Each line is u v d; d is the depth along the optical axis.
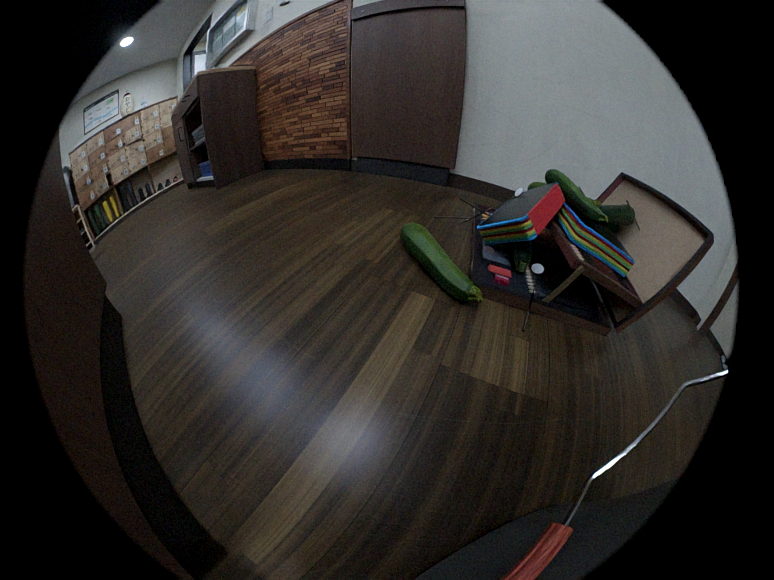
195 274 0.328
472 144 0.604
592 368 0.183
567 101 0.300
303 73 0.635
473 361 0.219
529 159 0.524
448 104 0.524
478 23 0.246
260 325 0.250
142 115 0.676
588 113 0.275
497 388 0.190
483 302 0.290
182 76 0.796
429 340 0.243
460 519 0.089
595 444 0.102
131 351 0.169
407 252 0.382
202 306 0.266
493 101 0.458
